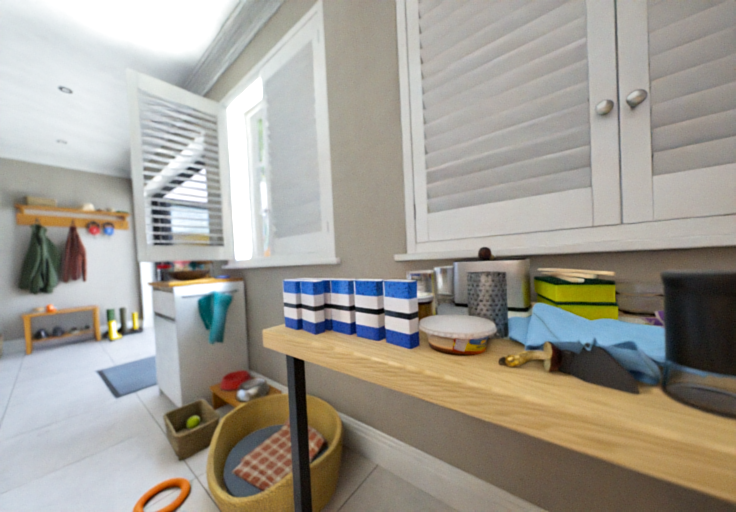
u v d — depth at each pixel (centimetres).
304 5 131.5
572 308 50.8
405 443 104.5
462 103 85.9
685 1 55.1
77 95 220.6
